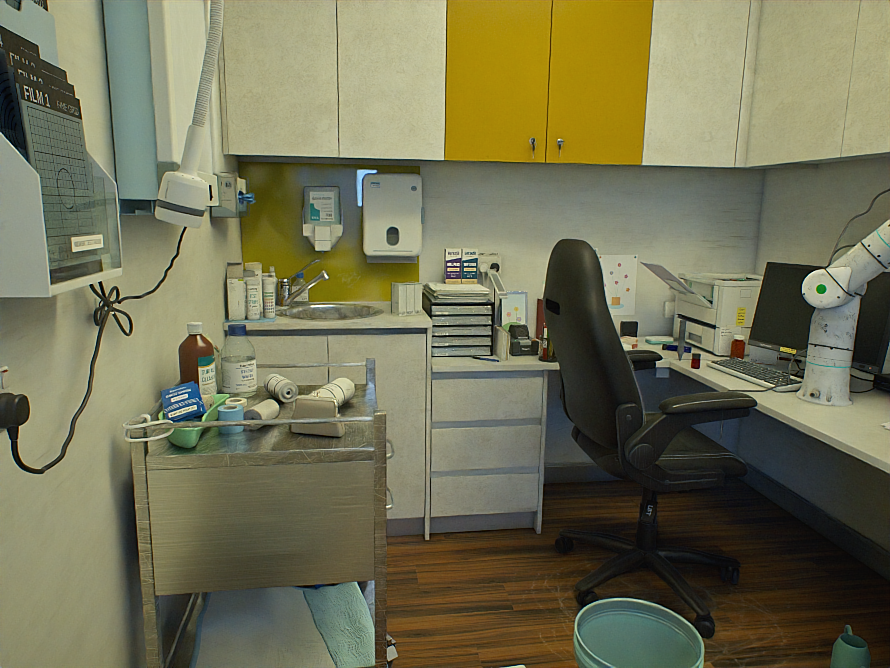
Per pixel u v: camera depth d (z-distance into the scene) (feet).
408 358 8.232
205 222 6.892
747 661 6.465
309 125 8.003
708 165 8.829
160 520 4.189
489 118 8.298
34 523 3.064
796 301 7.914
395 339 8.163
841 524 8.670
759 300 8.356
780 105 8.169
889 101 6.551
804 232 9.341
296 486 4.278
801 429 6.204
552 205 9.805
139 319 4.648
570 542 8.409
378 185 9.030
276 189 9.176
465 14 8.028
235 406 4.610
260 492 4.251
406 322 8.077
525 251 9.875
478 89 8.213
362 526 4.396
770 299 8.227
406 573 7.923
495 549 8.513
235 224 8.780
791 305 7.965
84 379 3.663
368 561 4.449
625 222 10.017
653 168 9.924
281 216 9.253
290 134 7.991
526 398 8.560
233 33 7.696
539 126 8.407
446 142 8.276
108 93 4.104
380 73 8.011
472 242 9.733
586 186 9.826
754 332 8.373
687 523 9.308
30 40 2.870
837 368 6.739
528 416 8.611
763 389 7.355
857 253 6.293
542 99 8.350
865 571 8.135
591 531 9.030
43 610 3.146
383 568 4.464
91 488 3.744
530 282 9.975
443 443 8.509
